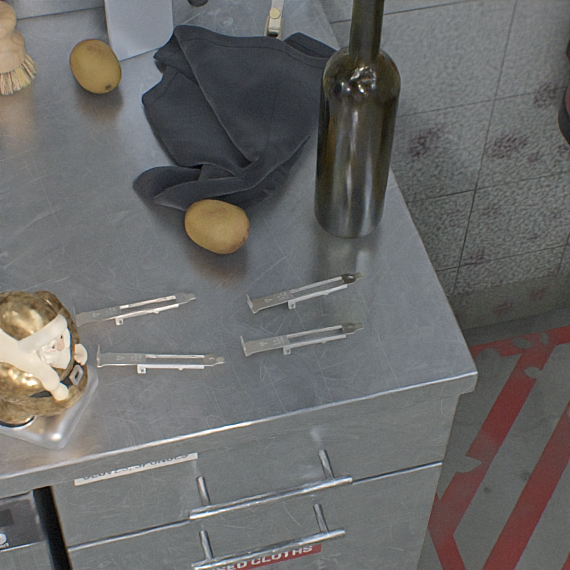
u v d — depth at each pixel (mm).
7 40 1408
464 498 2162
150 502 1301
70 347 1127
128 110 1436
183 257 1311
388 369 1236
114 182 1370
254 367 1232
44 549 1320
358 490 1407
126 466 1195
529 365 2331
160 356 1234
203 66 1436
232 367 1231
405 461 1383
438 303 1286
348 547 1518
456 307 2310
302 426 1225
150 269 1300
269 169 1343
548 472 2198
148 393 1210
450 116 1896
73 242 1318
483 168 2015
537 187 2092
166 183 1357
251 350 1233
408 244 1331
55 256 1306
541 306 2387
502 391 2295
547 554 2106
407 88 1823
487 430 2245
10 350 1077
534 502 2162
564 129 1812
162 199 1330
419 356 1246
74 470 1175
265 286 1292
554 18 1793
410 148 1928
